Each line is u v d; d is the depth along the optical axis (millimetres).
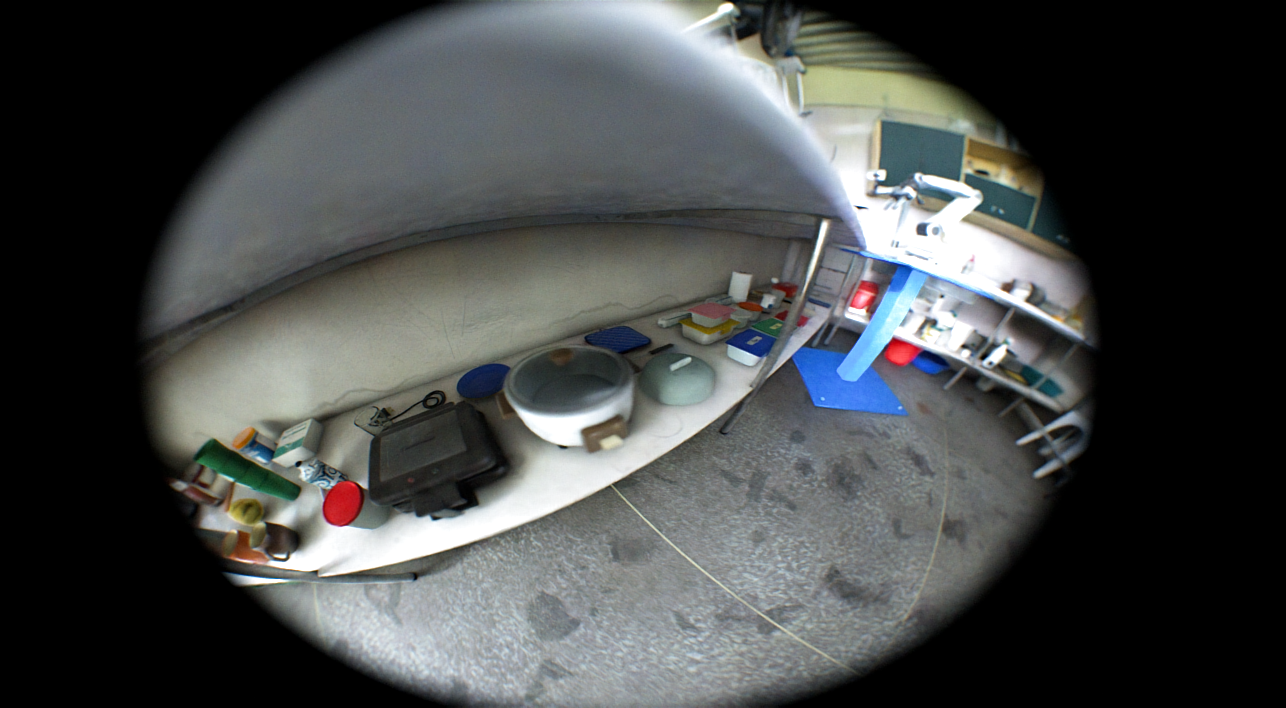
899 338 879
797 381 994
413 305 483
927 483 334
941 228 306
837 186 123
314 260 208
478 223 442
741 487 557
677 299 1099
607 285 822
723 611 210
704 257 1024
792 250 1527
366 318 413
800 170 99
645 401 550
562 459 404
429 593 204
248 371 196
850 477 490
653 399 555
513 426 479
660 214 534
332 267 281
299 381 328
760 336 703
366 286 375
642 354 742
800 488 509
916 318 1026
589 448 375
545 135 75
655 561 373
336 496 179
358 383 467
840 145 662
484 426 430
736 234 1055
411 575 231
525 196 242
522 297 668
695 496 551
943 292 605
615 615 228
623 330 858
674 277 993
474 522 263
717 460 662
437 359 608
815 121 613
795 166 94
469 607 199
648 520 492
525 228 538
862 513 357
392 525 215
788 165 95
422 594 193
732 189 205
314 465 208
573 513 515
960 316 712
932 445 460
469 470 284
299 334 295
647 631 180
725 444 719
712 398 547
